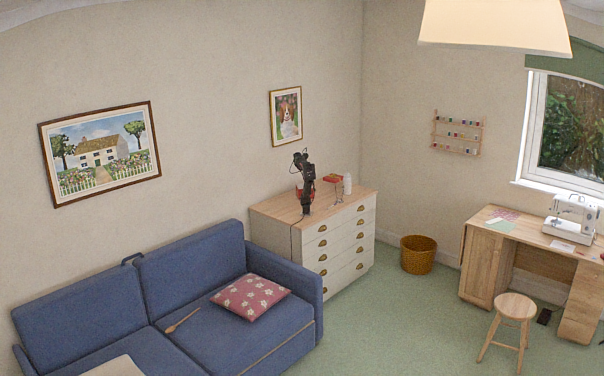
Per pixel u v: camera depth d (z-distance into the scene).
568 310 2.910
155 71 2.650
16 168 2.166
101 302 2.521
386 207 4.452
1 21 1.778
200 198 3.135
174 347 2.575
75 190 2.445
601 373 2.481
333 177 3.783
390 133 4.154
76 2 2.156
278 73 3.394
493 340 3.135
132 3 2.424
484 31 0.834
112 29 2.382
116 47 2.431
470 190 3.759
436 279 3.923
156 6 2.541
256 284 2.970
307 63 3.603
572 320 2.896
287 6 3.294
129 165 2.657
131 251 2.831
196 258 2.963
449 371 2.878
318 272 3.397
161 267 2.780
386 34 3.872
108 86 2.458
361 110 4.309
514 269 3.680
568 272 3.268
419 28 3.638
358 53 4.069
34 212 2.304
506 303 2.834
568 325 2.930
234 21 2.979
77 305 2.409
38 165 2.265
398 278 3.955
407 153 4.089
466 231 3.389
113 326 2.619
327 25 3.668
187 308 2.914
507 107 3.329
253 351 2.560
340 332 3.294
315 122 3.858
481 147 3.563
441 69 3.616
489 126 3.477
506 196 3.549
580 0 2.033
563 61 2.880
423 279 3.929
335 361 3.014
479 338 3.168
